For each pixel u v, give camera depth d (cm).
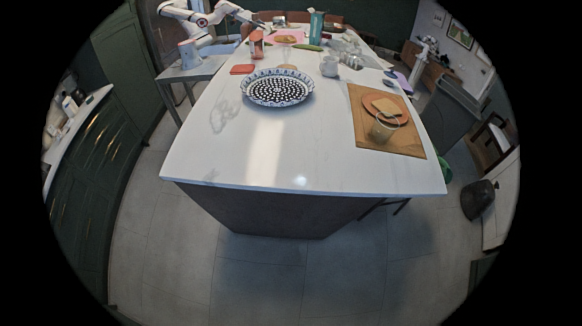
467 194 124.3
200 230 127.4
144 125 158.0
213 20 74.2
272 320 90.0
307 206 59.8
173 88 179.7
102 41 63.9
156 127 186.4
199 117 63.5
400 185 48.9
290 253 120.1
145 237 119.5
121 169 130.4
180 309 88.3
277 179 50.2
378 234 125.3
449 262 100.9
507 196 83.3
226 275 109.5
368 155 54.7
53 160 53.6
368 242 122.3
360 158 54.0
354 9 246.7
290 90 70.2
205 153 54.7
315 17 83.3
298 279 109.1
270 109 65.1
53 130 65.7
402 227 126.7
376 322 81.9
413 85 220.1
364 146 56.3
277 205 61.1
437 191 47.3
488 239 93.6
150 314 78.9
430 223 125.9
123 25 74.5
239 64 84.4
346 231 128.1
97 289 64.7
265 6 266.2
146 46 121.1
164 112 197.4
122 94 114.1
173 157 54.0
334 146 56.3
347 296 99.4
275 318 91.0
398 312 83.8
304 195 51.7
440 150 133.1
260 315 92.3
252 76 71.6
